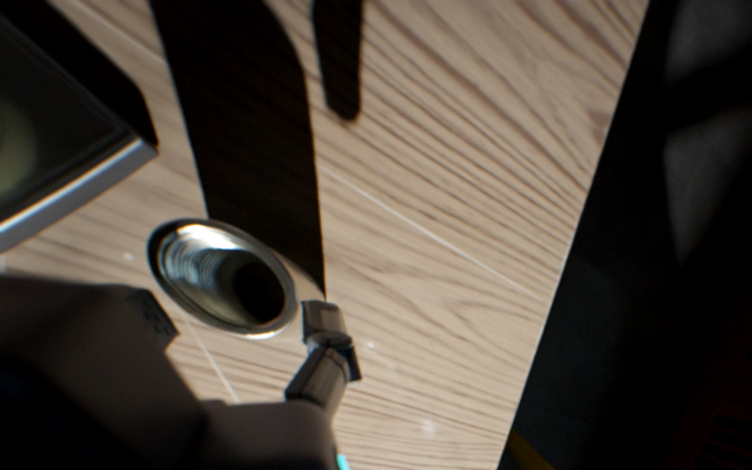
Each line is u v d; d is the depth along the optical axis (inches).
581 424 44.19
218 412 2.31
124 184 5.49
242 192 5.91
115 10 5.11
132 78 5.27
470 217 7.25
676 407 49.96
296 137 5.94
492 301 7.98
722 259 44.32
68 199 5.23
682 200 39.35
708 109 37.16
